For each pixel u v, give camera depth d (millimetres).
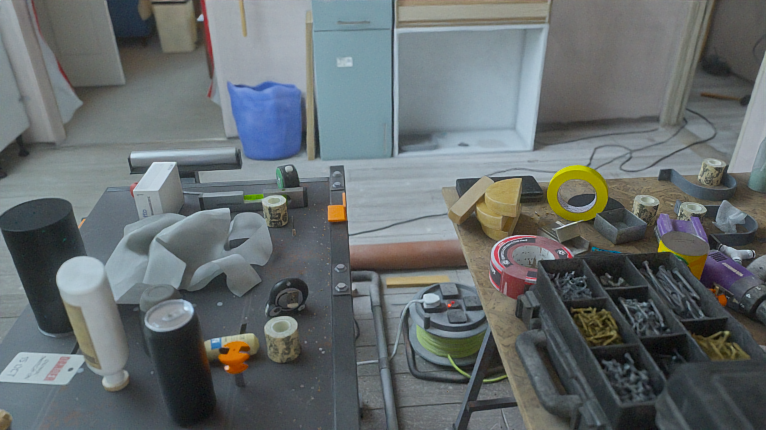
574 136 3624
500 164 3295
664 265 983
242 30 3210
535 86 3265
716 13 4780
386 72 3123
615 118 3777
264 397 839
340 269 1055
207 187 1395
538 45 3184
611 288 897
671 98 3660
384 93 3179
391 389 1828
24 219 931
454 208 1208
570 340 839
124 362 814
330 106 3191
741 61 4515
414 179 3145
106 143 3590
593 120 3771
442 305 1989
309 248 1167
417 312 1968
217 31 3291
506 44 3418
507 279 1038
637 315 869
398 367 1962
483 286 1080
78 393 848
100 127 3826
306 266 1114
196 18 6083
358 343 2064
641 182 1428
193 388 765
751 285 982
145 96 4343
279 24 3300
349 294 1002
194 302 1024
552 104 3679
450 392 1867
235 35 3310
